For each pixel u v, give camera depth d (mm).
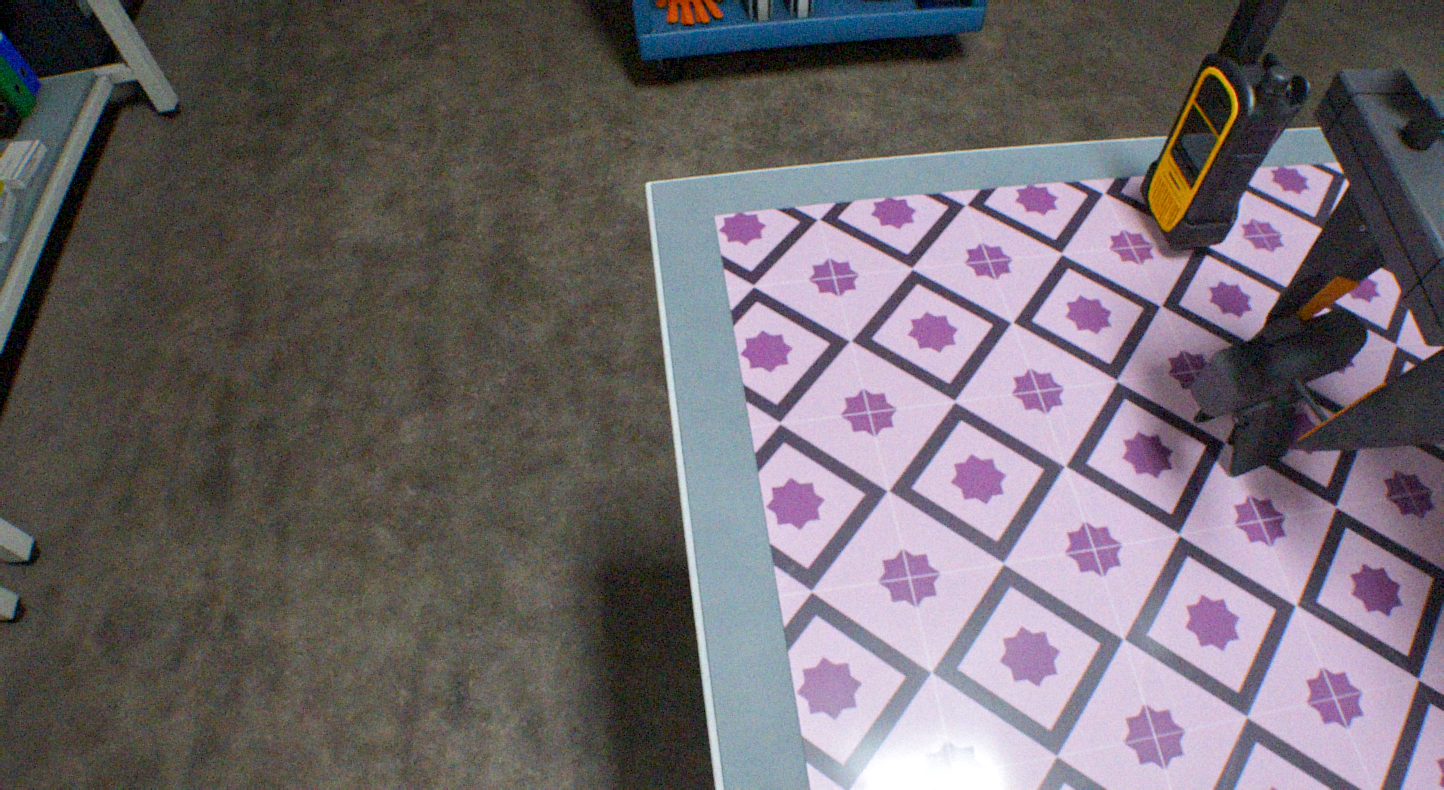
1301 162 584
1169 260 537
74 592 1272
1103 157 589
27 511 1353
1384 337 499
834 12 1760
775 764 390
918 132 1737
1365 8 1964
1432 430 333
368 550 1299
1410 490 444
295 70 1954
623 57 1903
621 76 1867
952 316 519
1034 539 442
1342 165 326
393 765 1128
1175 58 1857
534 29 1980
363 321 1535
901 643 417
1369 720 381
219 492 1360
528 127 1790
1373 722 381
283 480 1368
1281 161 585
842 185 580
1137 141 597
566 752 1133
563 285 1557
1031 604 424
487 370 1466
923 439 476
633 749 1133
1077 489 455
